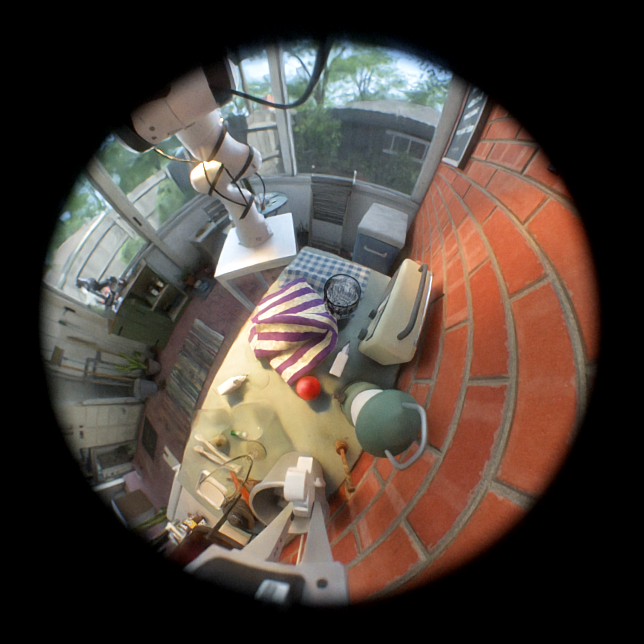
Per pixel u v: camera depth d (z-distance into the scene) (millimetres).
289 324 310
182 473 191
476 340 129
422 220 602
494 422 57
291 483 74
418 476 97
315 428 282
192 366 1144
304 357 320
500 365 79
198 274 1614
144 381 875
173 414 931
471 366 123
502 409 56
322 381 322
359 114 856
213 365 1159
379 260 837
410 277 262
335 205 1046
